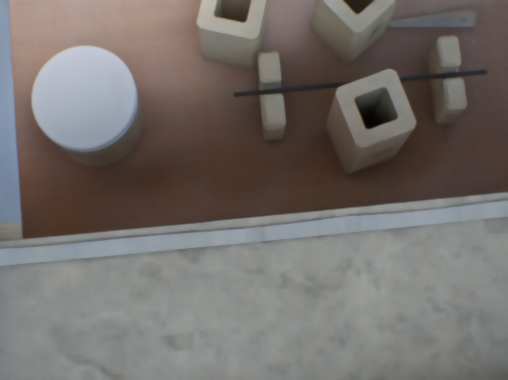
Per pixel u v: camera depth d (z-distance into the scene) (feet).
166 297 2.040
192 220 2.668
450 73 2.570
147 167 2.685
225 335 2.030
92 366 2.024
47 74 2.449
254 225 2.059
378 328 2.030
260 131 2.697
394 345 2.025
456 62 2.545
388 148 2.506
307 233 2.052
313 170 2.683
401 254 2.049
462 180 2.679
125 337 2.031
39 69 2.720
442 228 2.056
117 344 2.029
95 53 2.455
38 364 2.024
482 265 2.046
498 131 2.695
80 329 2.033
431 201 2.063
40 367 2.024
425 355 2.023
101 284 2.045
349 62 2.702
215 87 2.712
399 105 2.369
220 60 2.688
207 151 2.690
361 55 2.722
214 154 2.689
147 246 2.050
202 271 2.046
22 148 2.693
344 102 2.370
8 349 2.028
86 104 2.439
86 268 2.049
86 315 2.036
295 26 2.733
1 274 2.046
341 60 2.712
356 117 2.365
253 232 2.053
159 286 2.043
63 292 2.042
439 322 2.031
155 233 2.058
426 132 2.695
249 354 2.025
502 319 2.032
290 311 2.037
